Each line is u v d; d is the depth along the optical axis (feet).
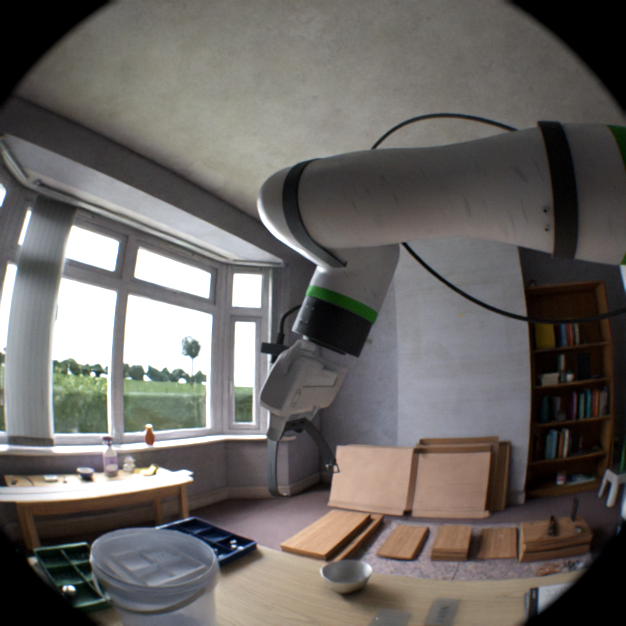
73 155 4.404
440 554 4.756
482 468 7.000
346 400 10.998
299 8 2.850
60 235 5.304
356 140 5.822
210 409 9.385
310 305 1.464
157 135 5.299
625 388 6.371
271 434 1.385
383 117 5.100
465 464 7.279
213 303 9.976
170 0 2.396
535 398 7.933
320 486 10.341
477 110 4.514
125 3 2.196
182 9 2.610
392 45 3.436
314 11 2.905
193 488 7.777
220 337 9.971
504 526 5.509
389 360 10.509
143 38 2.953
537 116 4.206
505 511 6.360
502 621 1.022
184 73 3.870
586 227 0.568
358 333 1.437
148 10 2.461
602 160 0.469
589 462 6.530
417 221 0.905
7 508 3.355
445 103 4.514
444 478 7.384
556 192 0.572
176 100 4.456
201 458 8.231
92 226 6.472
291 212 1.098
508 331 7.695
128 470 5.762
